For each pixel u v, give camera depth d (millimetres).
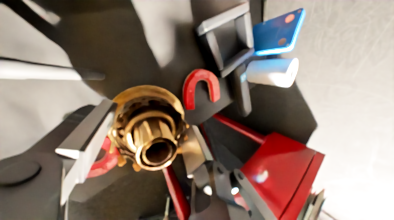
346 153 186
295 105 231
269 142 270
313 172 181
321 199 160
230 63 137
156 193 946
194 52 123
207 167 59
